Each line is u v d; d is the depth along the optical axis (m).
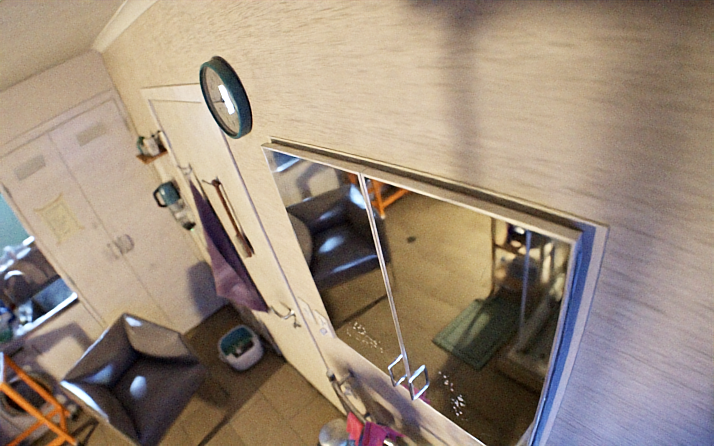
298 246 1.170
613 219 0.372
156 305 2.979
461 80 0.426
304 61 0.627
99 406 1.849
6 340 2.231
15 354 2.280
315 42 0.577
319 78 0.625
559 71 0.331
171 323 3.132
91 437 2.497
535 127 0.388
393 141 0.581
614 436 0.543
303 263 1.224
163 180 2.609
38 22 0.735
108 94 2.229
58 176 2.180
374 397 1.521
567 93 0.338
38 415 2.127
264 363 2.804
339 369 1.687
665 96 0.266
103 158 2.354
